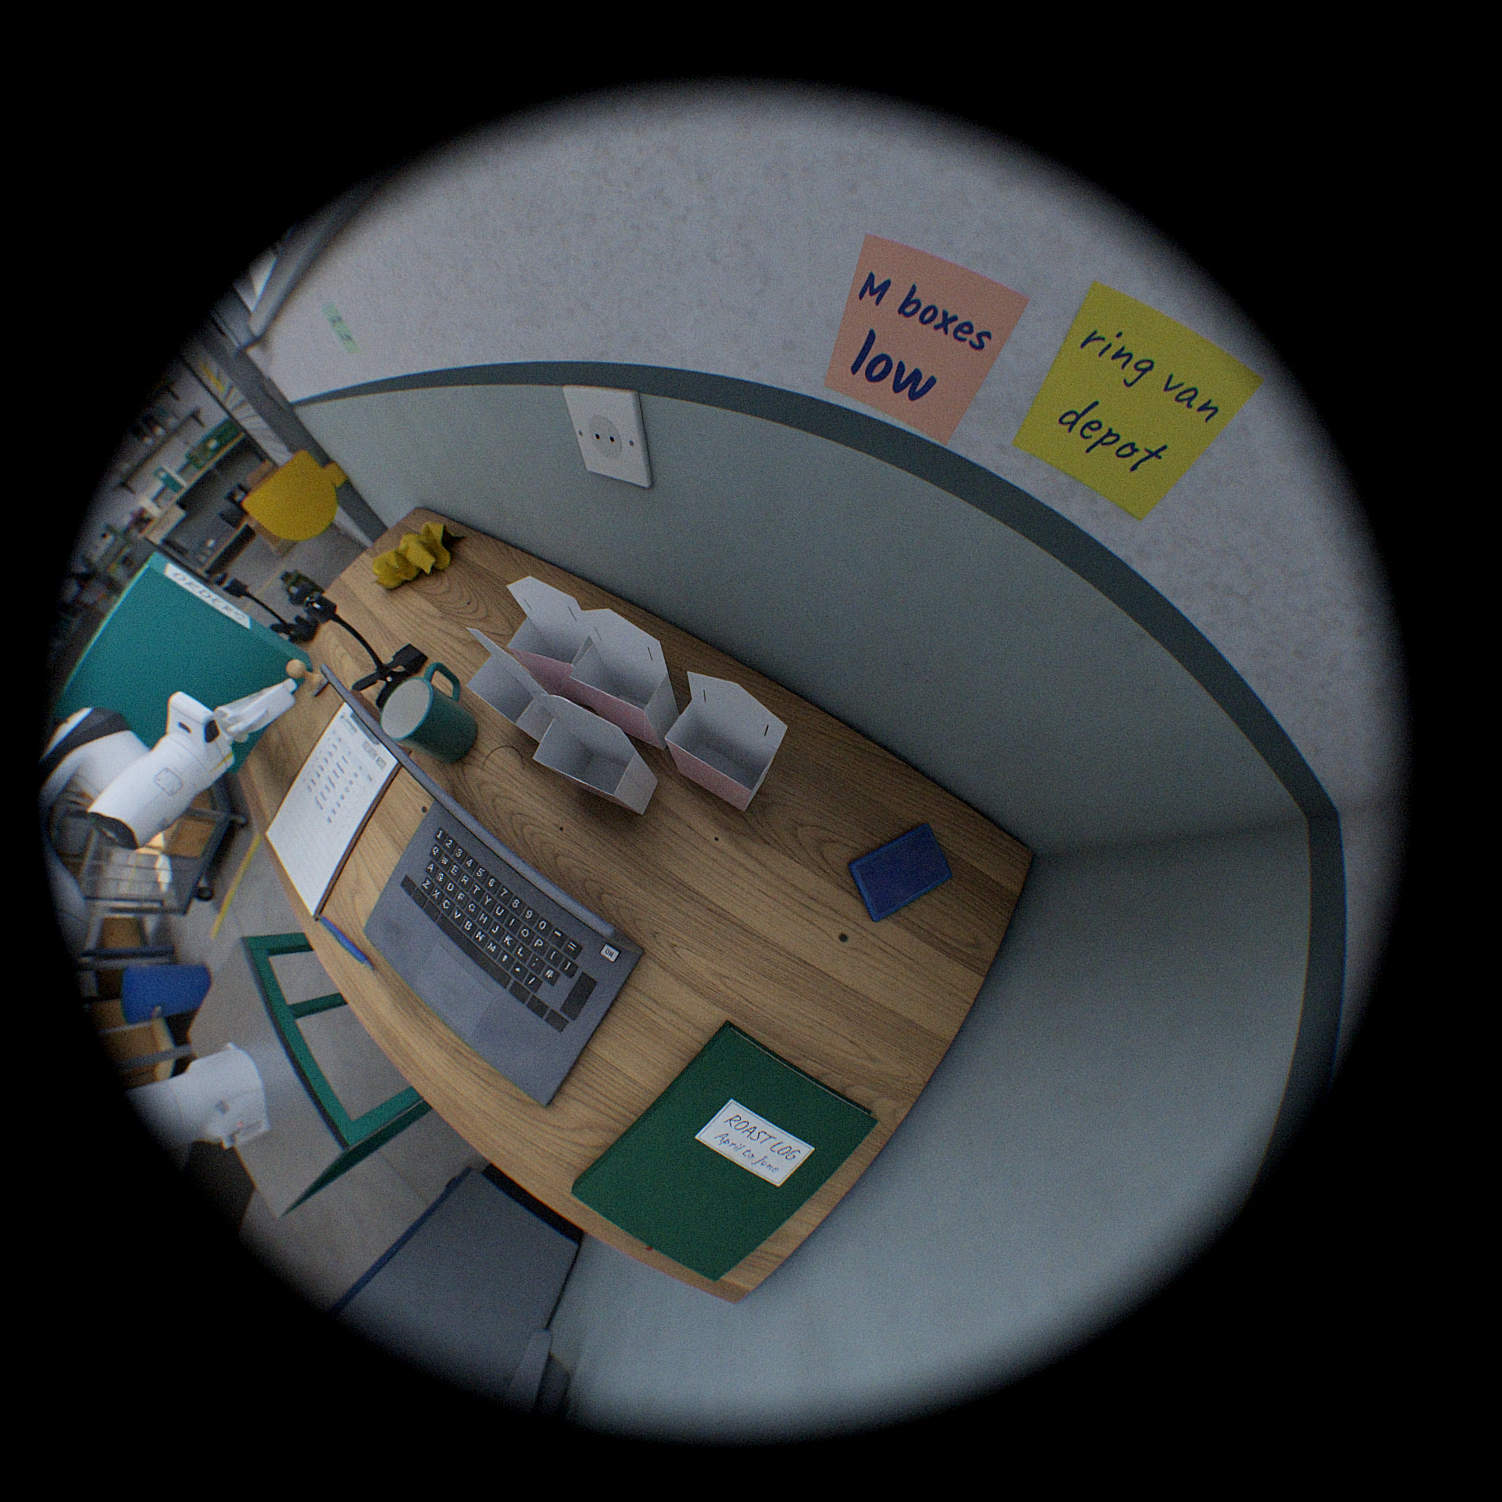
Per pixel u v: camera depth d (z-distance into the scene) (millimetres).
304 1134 230
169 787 171
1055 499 118
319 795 365
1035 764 271
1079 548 127
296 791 365
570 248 100
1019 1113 189
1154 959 169
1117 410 70
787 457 189
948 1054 311
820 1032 304
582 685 311
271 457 1144
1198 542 81
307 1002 530
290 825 348
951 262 61
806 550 249
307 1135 230
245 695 343
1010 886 348
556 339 166
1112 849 270
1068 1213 97
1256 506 52
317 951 300
